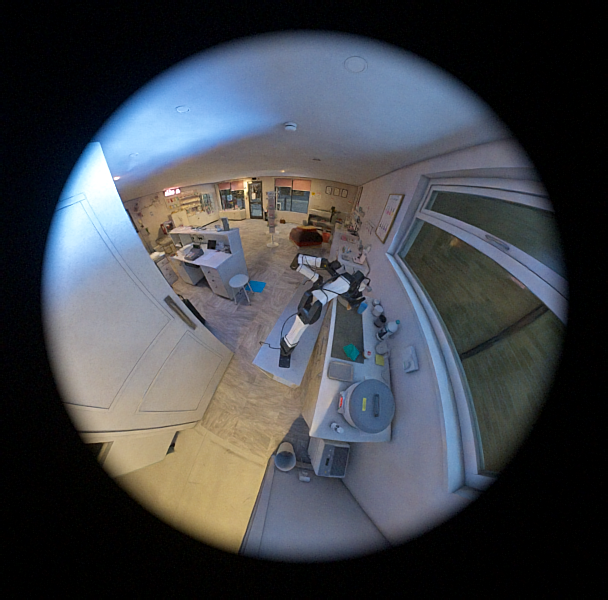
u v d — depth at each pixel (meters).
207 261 1.588
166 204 2.992
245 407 1.035
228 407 0.992
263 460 0.672
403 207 0.921
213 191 5.013
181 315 0.636
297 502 0.242
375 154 0.814
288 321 0.887
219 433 0.770
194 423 0.730
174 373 0.577
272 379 1.312
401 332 0.749
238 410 0.995
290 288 2.445
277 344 0.757
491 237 0.215
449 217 0.477
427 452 0.198
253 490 0.426
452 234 0.473
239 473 0.526
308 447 0.806
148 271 0.376
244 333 1.681
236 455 0.654
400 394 0.535
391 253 1.226
